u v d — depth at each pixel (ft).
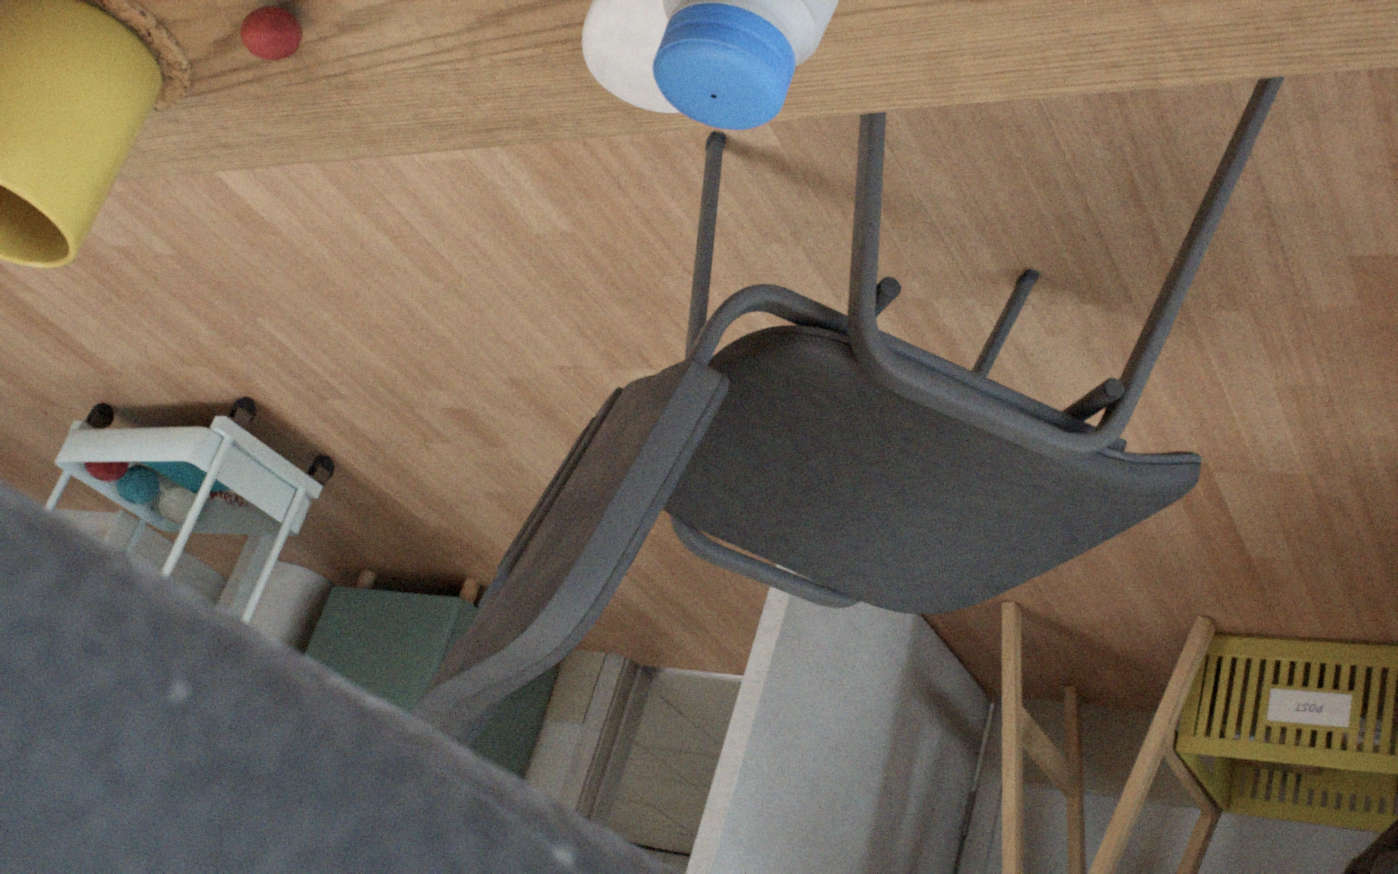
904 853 10.031
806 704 8.939
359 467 10.748
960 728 10.727
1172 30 1.807
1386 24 1.713
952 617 10.137
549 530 4.380
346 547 12.309
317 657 12.205
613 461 4.238
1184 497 7.943
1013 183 6.164
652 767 15.596
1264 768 9.542
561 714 12.688
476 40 2.180
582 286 7.787
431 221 7.648
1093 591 9.206
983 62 1.939
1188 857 9.673
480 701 4.315
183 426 11.004
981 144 6.015
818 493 5.289
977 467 4.740
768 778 8.600
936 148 6.110
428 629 11.856
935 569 5.558
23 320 10.147
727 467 5.344
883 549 5.503
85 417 11.398
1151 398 7.231
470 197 7.360
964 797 10.802
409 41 2.224
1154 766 8.835
